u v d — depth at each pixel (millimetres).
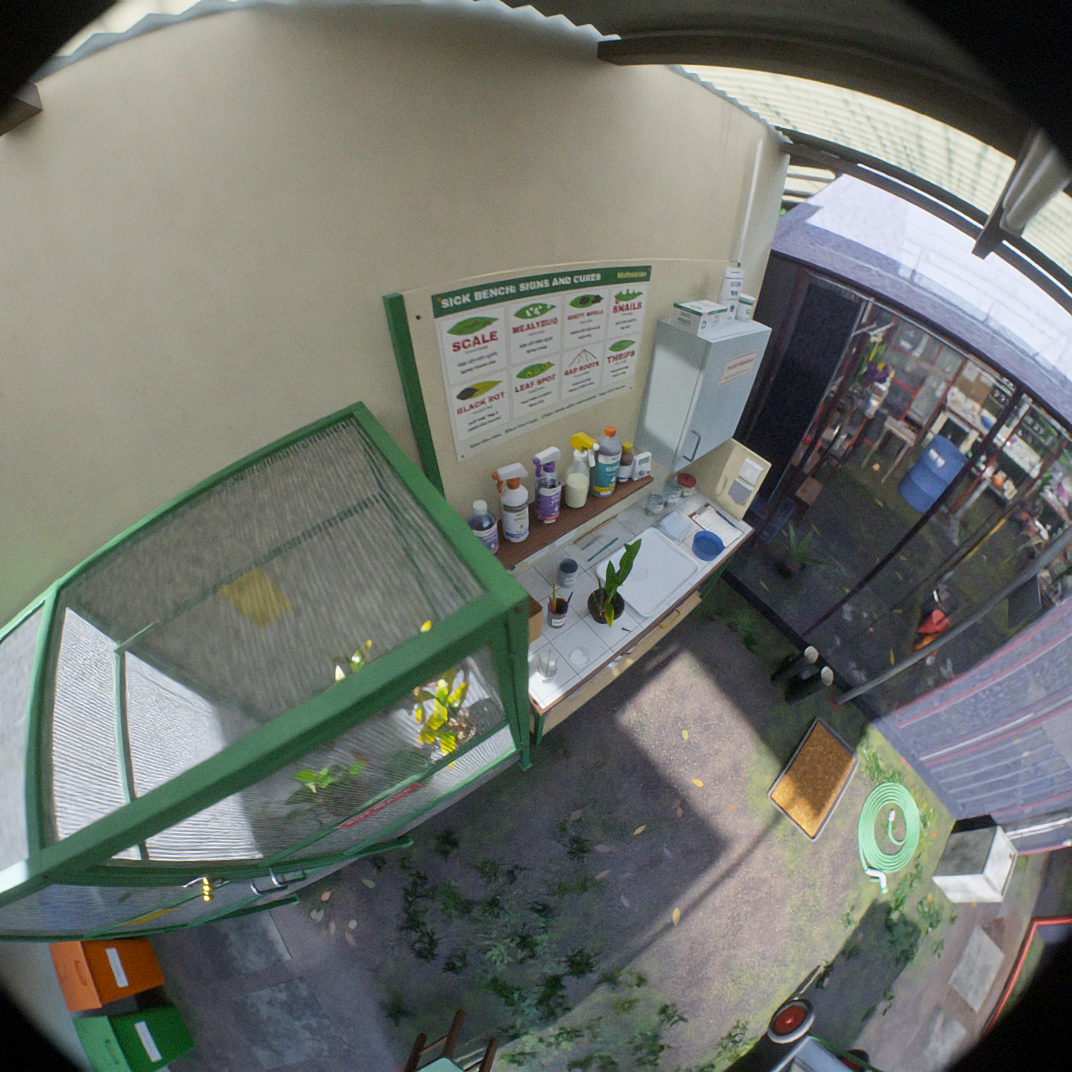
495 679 528
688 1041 736
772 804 1469
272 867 553
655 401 1134
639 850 1425
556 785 1661
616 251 766
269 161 302
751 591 2193
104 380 343
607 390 1036
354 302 545
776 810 1445
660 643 2122
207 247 337
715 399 1073
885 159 410
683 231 818
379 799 632
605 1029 846
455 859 1435
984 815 870
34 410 274
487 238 591
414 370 662
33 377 249
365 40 218
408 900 1294
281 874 628
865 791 1386
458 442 846
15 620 343
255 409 558
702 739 1747
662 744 1754
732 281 863
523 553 1056
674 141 579
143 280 303
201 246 330
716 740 1734
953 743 1101
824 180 1636
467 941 1175
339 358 600
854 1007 588
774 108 460
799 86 282
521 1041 826
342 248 467
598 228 693
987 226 211
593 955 1111
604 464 1077
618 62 360
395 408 746
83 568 422
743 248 934
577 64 363
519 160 495
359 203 426
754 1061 562
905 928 783
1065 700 514
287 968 979
